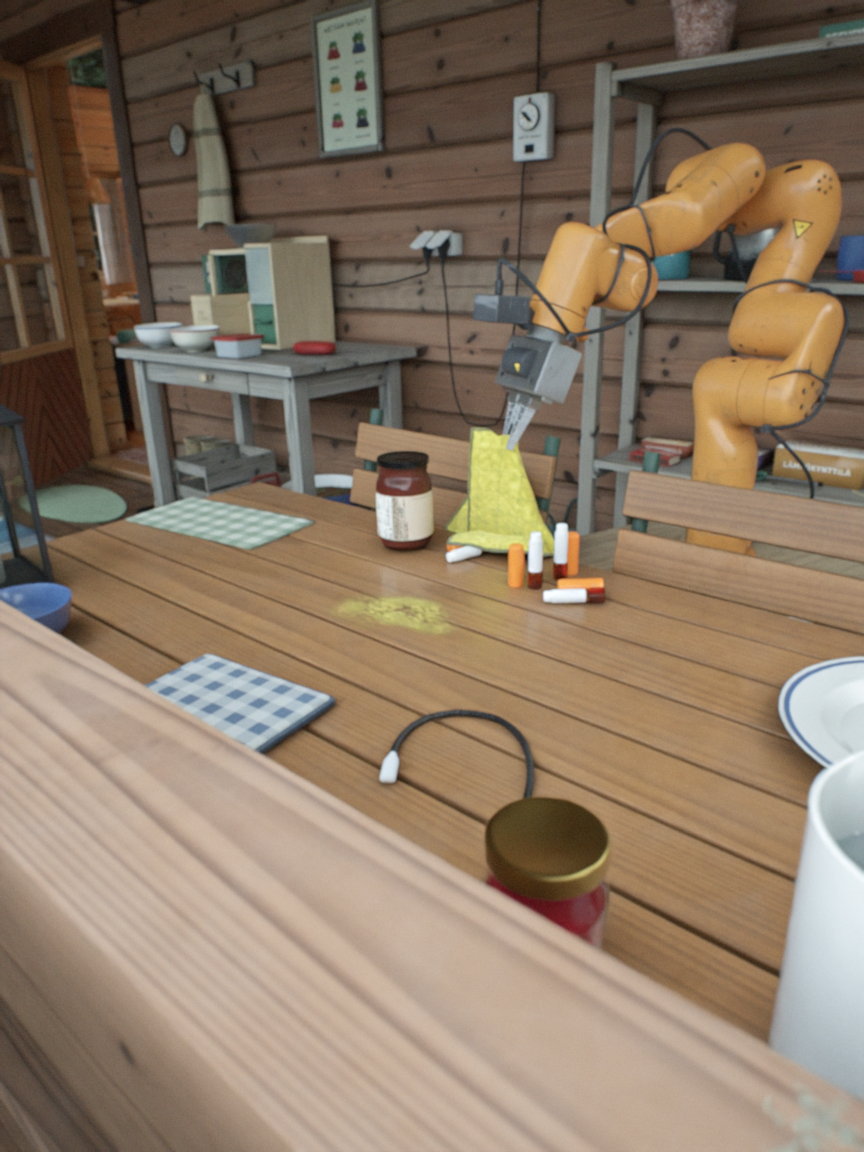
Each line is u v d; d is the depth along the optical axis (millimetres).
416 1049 245
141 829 343
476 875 547
